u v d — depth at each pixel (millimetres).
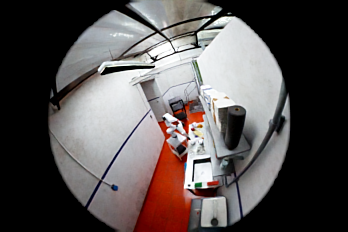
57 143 299
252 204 112
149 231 590
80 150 567
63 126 402
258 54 95
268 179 92
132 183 1210
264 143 130
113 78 1271
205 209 374
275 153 93
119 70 657
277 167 72
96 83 907
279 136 85
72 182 311
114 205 638
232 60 255
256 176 160
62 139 367
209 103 634
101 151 882
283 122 72
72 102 533
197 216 573
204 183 795
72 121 529
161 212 988
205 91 716
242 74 227
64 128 413
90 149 716
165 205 1133
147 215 938
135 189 1203
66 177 273
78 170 448
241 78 247
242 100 298
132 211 838
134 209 903
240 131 243
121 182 1000
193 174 1103
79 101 637
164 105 3860
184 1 174
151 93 3643
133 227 601
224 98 398
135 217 796
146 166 1786
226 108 329
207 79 1009
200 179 997
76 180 367
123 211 694
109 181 804
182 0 166
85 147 650
